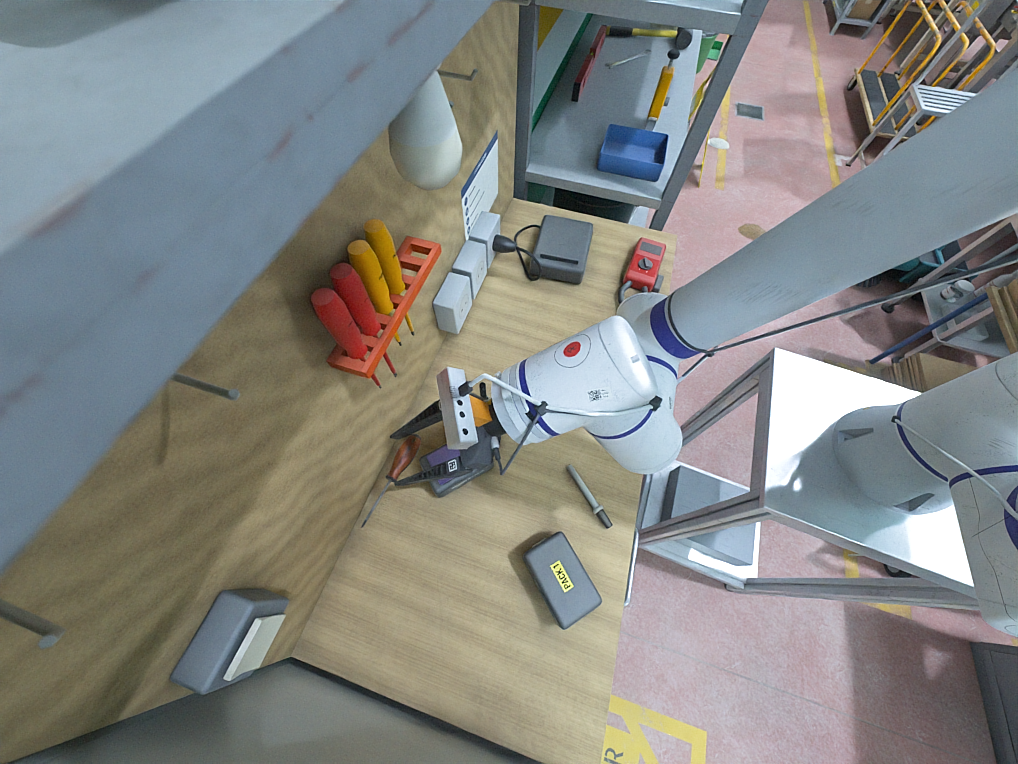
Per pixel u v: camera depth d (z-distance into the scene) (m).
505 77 0.742
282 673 0.519
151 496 0.279
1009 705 1.183
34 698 0.241
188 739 0.330
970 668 1.295
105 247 0.066
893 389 0.780
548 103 1.198
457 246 0.746
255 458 0.372
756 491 0.700
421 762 0.426
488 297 0.889
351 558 0.619
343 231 0.404
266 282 0.325
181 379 0.258
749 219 2.387
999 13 2.472
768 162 2.685
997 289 1.284
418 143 0.282
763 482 0.688
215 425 0.316
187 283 0.081
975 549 0.474
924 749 1.192
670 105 1.208
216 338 0.294
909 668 1.292
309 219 0.353
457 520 0.650
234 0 0.135
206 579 0.354
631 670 1.274
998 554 0.435
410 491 0.672
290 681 0.504
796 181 2.585
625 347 0.367
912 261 1.968
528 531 0.644
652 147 1.079
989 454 0.487
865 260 0.313
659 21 0.696
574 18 1.258
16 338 0.059
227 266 0.089
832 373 0.796
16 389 0.060
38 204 0.082
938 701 1.251
